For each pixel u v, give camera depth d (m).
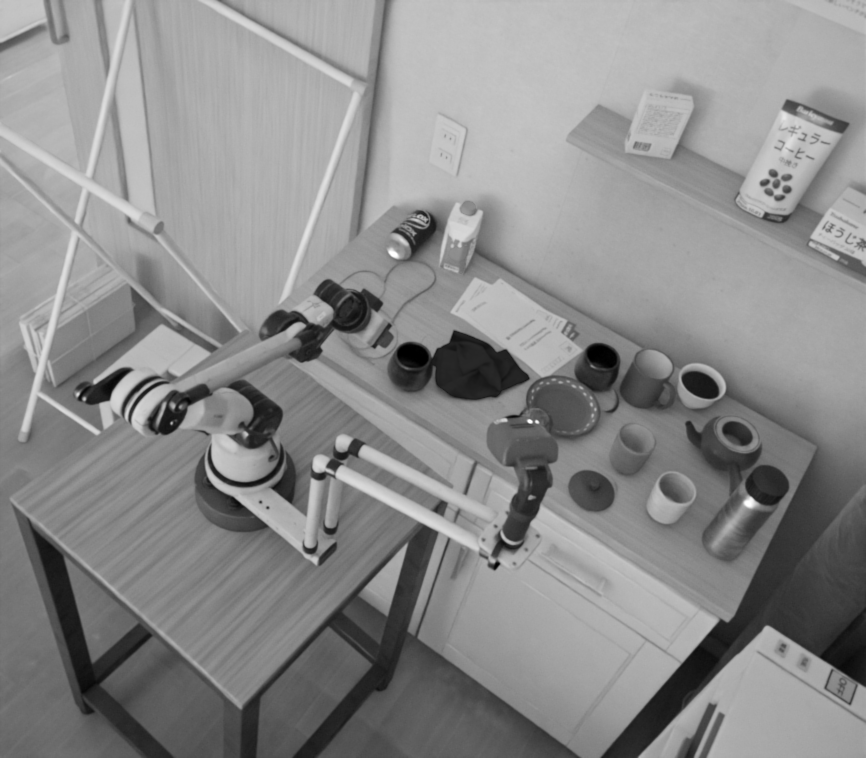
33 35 3.641
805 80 1.501
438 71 1.870
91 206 2.799
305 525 1.465
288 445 1.655
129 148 2.542
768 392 1.903
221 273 2.640
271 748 2.209
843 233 1.511
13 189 3.150
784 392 1.882
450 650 2.289
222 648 1.423
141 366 2.529
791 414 1.906
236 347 1.769
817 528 2.056
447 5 1.770
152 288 2.898
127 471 1.577
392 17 1.854
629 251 1.877
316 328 1.324
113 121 2.481
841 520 1.769
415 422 1.806
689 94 1.614
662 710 2.410
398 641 2.097
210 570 1.493
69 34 2.364
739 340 1.864
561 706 2.146
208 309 2.794
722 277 1.796
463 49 1.807
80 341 2.681
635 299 1.942
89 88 2.453
